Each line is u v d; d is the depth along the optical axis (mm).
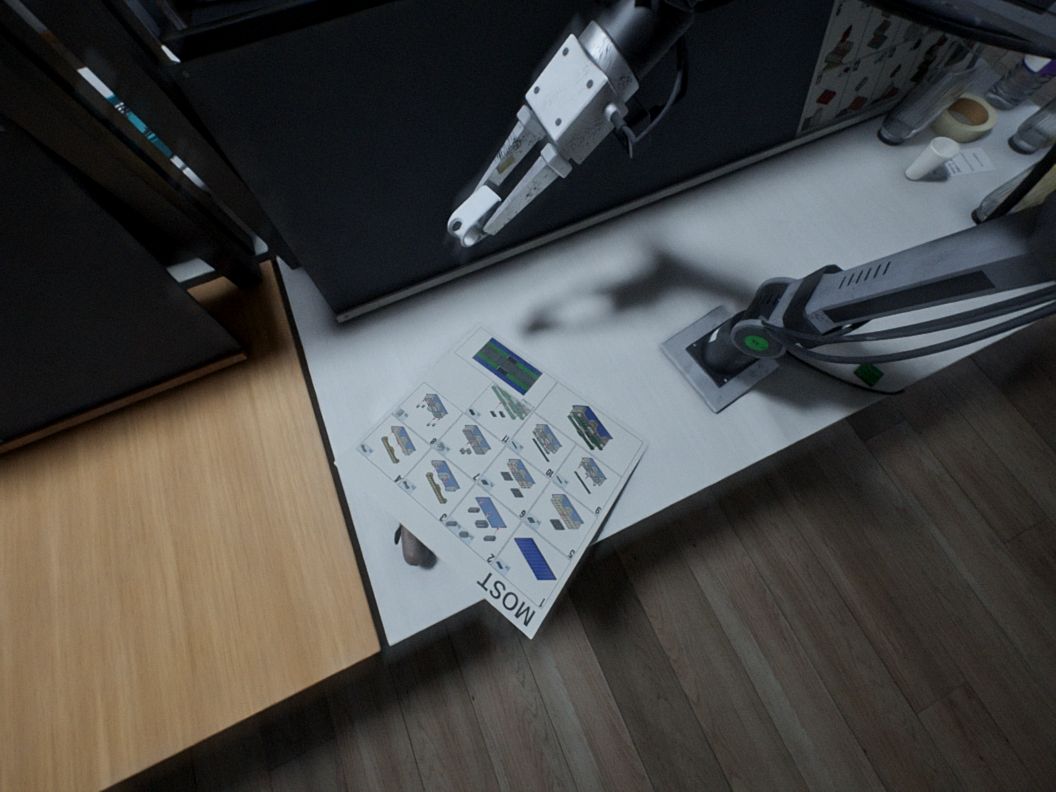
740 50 565
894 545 1171
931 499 1212
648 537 1184
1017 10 182
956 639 1091
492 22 442
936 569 1149
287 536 507
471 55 454
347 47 411
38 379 503
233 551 501
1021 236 249
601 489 502
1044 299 226
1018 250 249
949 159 630
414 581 488
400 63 435
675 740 1024
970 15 225
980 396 1317
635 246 647
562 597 1134
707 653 1086
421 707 1052
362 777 1005
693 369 563
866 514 1200
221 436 550
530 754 1017
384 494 469
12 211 397
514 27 452
